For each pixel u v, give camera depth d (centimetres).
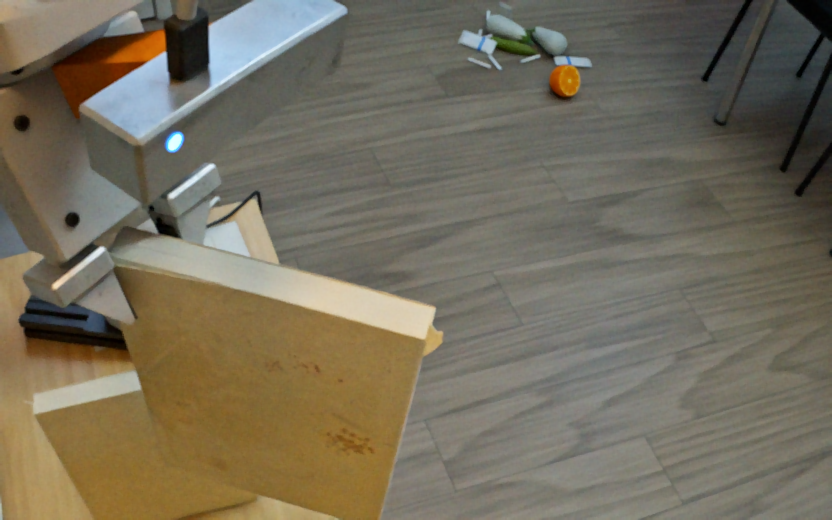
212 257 34.4
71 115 28.2
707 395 174.4
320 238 196.5
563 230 201.3
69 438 58.0
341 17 23.2
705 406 172.8
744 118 234.8
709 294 191.4
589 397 173.0
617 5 270.1
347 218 200.7
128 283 34.9
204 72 21.0
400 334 33.2
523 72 240.8
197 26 19.6
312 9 23.0
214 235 93.2
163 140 20.2
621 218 204.9
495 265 193.4
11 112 26.4
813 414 172.7
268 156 213.4
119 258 34.1
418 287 188.6
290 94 23.8
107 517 69.4
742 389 175.8
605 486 161.1
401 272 191.0
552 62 245.1
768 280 195.3
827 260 201.0
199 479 68.5
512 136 221.9
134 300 36.0
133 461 63.2
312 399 39.6
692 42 258.9
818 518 158.1
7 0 20.0
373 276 190.0
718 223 206.1
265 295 33.5
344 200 204.3
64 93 26.7
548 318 184.8
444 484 160.3
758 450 166.9
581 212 205.4
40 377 81.6
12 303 87.1
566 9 265.7
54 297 30.9
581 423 169.2
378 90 232.0
